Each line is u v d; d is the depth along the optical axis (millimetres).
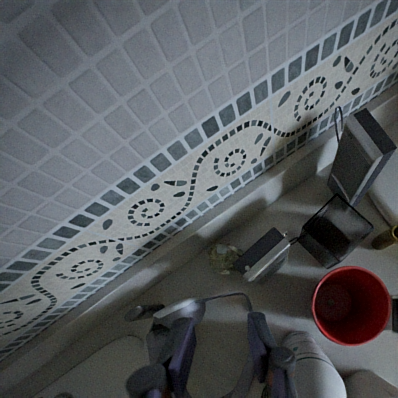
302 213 330
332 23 146
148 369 74
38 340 277
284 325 319
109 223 188
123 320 342
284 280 324
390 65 225
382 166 220
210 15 105
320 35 149
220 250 289
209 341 327
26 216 137
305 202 331
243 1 108
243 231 336
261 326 112
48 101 97
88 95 104
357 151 216
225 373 321
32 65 85
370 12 156
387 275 312
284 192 326
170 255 283
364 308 267
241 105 163
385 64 219
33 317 239
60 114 104
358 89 230
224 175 227
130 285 288
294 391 79
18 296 196
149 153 153
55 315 264
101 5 83
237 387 233
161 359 82
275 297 323
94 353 325
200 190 225
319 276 320
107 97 110
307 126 236
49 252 174
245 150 212
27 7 73
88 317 294
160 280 337
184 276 339
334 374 164
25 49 81
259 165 249
